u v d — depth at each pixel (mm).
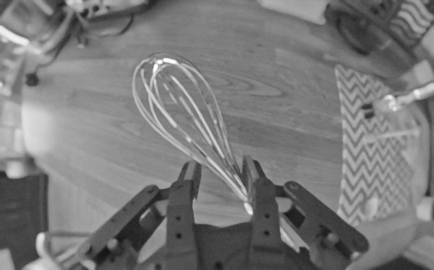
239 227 57
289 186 79
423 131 221
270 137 208
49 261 176
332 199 195
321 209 59
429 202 154
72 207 966
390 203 189
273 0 227
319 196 195
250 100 215
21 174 646
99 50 228
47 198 936
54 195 966
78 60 224
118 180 191
